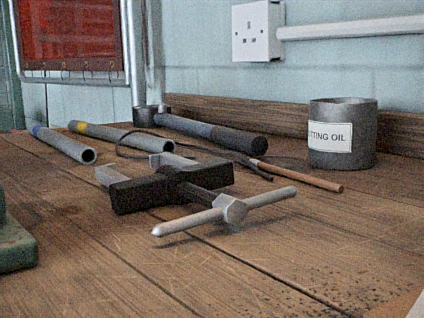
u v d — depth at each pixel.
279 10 0.714
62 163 0.589
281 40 0.717
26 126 2.026
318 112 0.514
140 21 0.977
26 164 0.591
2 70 2.227
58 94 1.629
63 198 0.440
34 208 0.413
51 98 1.697
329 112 0.504
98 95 1.349
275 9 0.710
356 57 0.630
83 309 0.243
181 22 0.954
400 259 0.290
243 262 0.298
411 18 0.538
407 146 0.566
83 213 0.396
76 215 0.391
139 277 0.277
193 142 0.710
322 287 0.258
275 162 0.563
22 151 0.677
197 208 0.399
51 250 0.320
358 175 0.492
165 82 1.039
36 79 1.342
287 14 0.719
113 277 0.278
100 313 0.239
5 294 0.261
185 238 0.335
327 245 0.315
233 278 0.273
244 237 0.333
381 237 0.326
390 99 0.598
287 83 0.740
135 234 0.345
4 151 0.681
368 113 0.503
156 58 1.055
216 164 0.426
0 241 0.288
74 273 0.285
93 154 0.584
